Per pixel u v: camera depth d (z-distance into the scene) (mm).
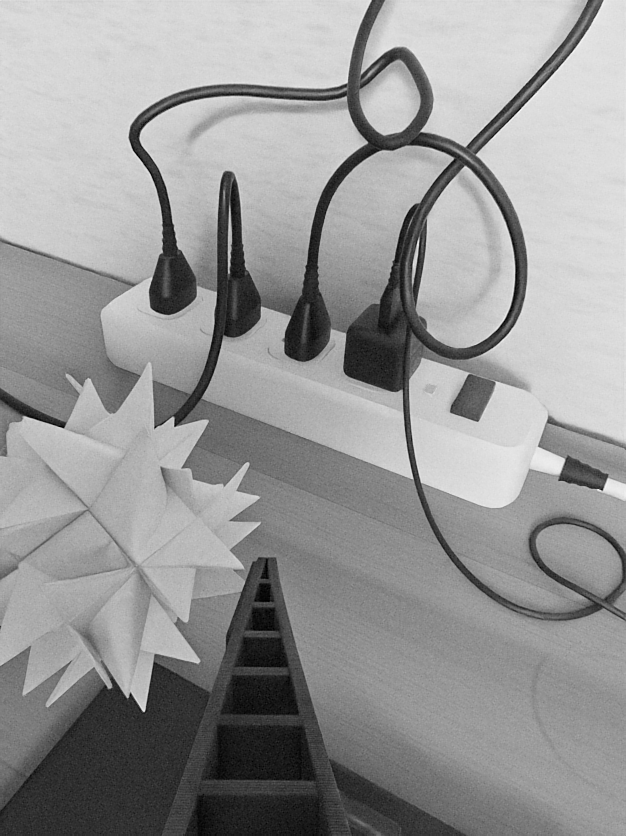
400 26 322
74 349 408
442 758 231
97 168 453
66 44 413
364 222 383
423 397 331
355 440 338
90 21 397
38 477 137
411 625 271
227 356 352
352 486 330
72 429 141
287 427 355
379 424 325
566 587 290
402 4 316
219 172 410
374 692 248
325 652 260
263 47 357
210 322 372
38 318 432
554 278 351
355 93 276
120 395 376
